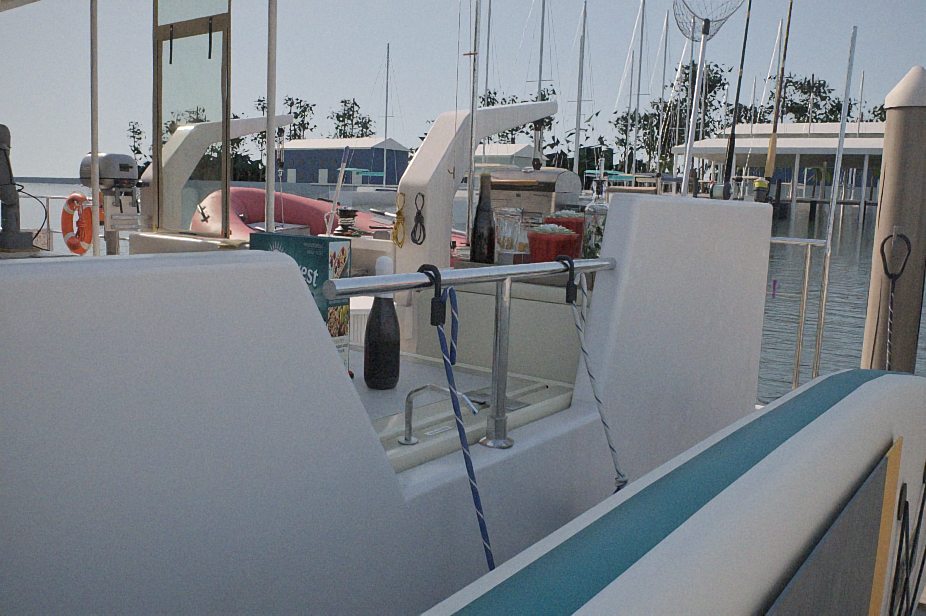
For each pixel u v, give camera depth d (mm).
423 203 3972
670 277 1726
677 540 482
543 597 399
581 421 1468
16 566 651
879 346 3440
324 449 932
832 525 674
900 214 3341
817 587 632
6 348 627
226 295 796
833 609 709
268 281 837
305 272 1331
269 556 881
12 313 628
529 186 3767
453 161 4116
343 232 4415
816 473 686
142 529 746
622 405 1598
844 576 738
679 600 436
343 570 982
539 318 1722
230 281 798
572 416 1477
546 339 1715
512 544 1309
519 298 1757
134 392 725
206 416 792
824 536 648
